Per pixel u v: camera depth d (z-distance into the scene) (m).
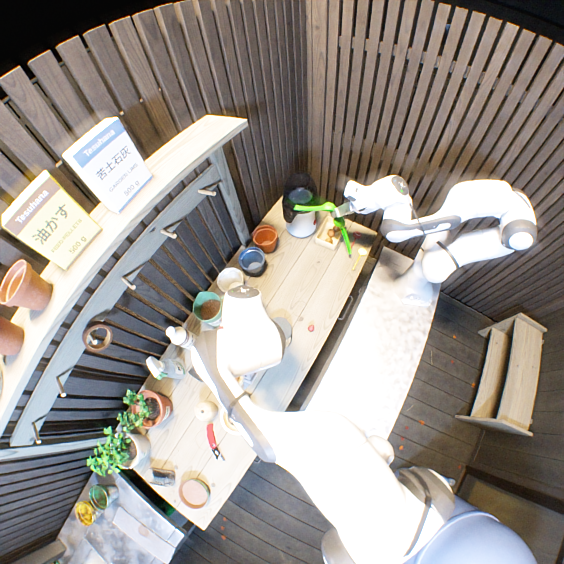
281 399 0.770
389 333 0.983
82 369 0.558
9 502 0.312
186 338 0.754
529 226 0.404
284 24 0.584
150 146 0.488
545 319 1.069
